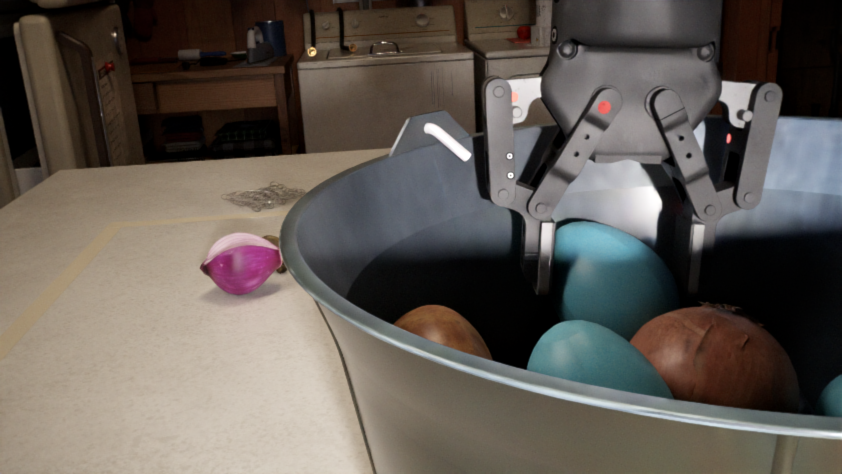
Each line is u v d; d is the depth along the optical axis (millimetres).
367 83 3219
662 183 442
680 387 330
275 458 576
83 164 1676
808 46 4127
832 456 155
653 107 372
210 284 913
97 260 1014
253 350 745
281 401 653
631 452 172
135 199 1293
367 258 349
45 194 1355
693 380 328
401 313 373
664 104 370
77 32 1738
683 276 403
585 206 441
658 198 443
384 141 3296
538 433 183
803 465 158
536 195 387
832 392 346
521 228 431
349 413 629
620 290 386
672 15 343
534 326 441
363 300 338
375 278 353
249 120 4021
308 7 3779
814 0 4058
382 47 3553
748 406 323
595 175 441
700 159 379
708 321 342
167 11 3834
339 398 653
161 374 709
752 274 436
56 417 647
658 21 343
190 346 760
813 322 423
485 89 375
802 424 149
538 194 387
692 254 397
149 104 3436
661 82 376
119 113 2075
